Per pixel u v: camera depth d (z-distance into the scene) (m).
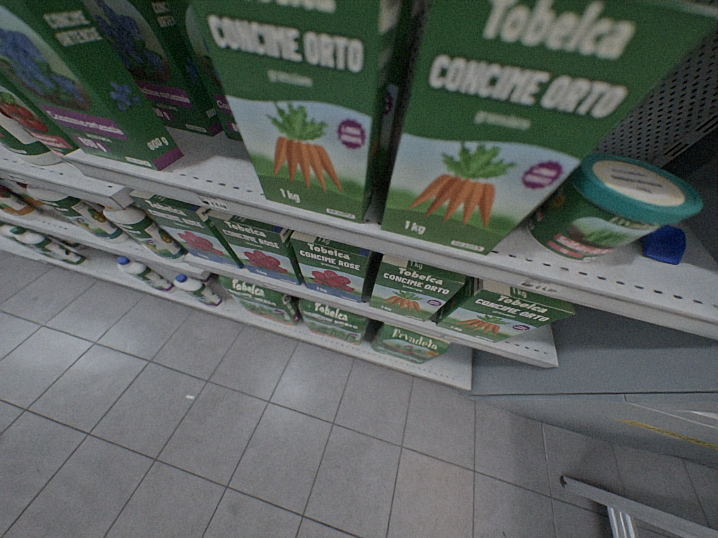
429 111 0.189
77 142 0.366
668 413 0.410
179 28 0.314
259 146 0.270
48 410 0.888
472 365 1.002
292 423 0.924
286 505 0.788
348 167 0.259
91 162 0.372
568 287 0.306
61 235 0.804
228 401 0.951
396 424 0.949
